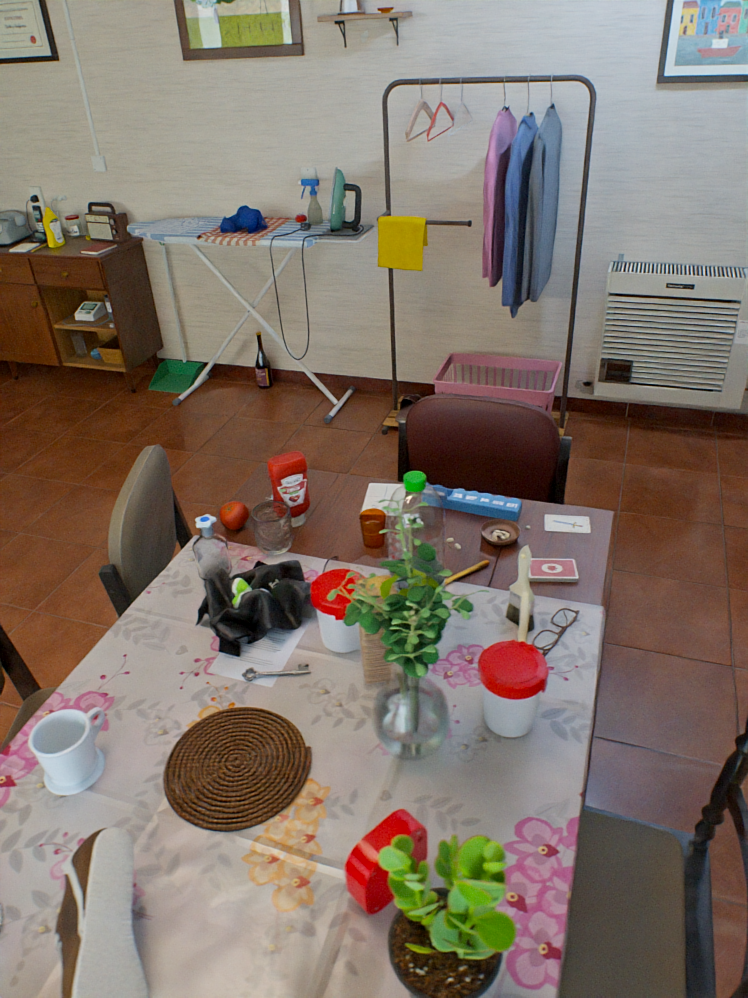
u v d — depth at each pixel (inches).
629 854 51.89
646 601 99.94
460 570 60.47
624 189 122.82
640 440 135.44
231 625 53.68
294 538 65.34
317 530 66.08
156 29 133.53
